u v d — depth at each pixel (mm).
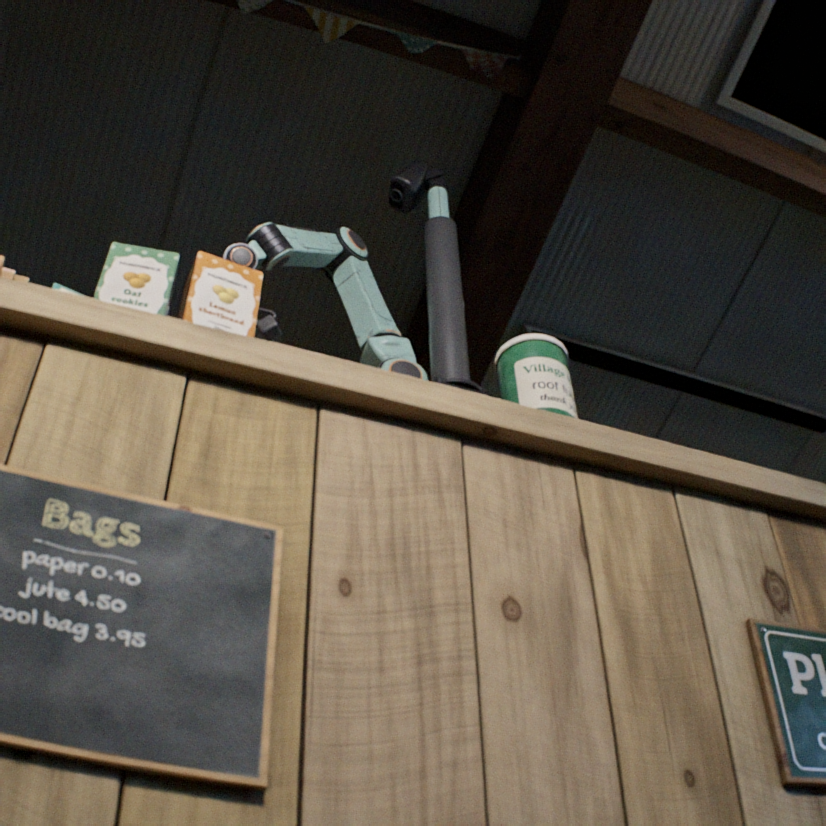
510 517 920
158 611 706
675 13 2966
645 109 2959
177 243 3243
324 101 3026
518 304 3530
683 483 1038
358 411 936
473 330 3249
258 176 3144
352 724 716
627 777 771
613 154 3235
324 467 874
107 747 622
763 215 3424
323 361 930
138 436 819
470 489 925
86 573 703
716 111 3176
